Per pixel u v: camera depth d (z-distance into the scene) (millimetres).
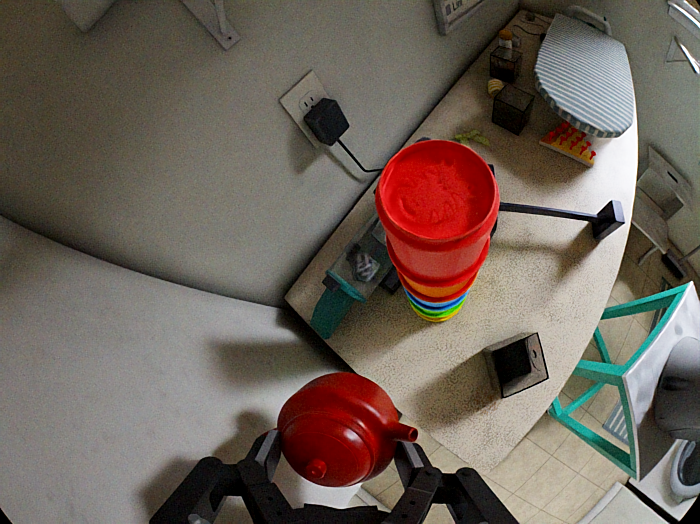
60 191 135
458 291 219
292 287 536
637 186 686
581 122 284
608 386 660
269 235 425
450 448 313
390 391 391
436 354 384
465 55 528
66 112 103
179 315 258
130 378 131
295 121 327
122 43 110
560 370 283
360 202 539
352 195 539
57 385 65
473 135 474
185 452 114
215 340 275
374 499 935
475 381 342
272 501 59
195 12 140
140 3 93
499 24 551
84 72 97
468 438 309
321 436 108
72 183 144
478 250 126
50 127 95
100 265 193
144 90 161
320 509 62
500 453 273
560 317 313
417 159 132
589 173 346
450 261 123
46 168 110
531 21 525
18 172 78
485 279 391
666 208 536
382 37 327
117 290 194
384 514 59
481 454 287
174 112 202
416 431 111
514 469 740
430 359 385
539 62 350
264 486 67
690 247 433
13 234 81
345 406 126
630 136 297
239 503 102
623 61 233
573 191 357
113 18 83
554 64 333
